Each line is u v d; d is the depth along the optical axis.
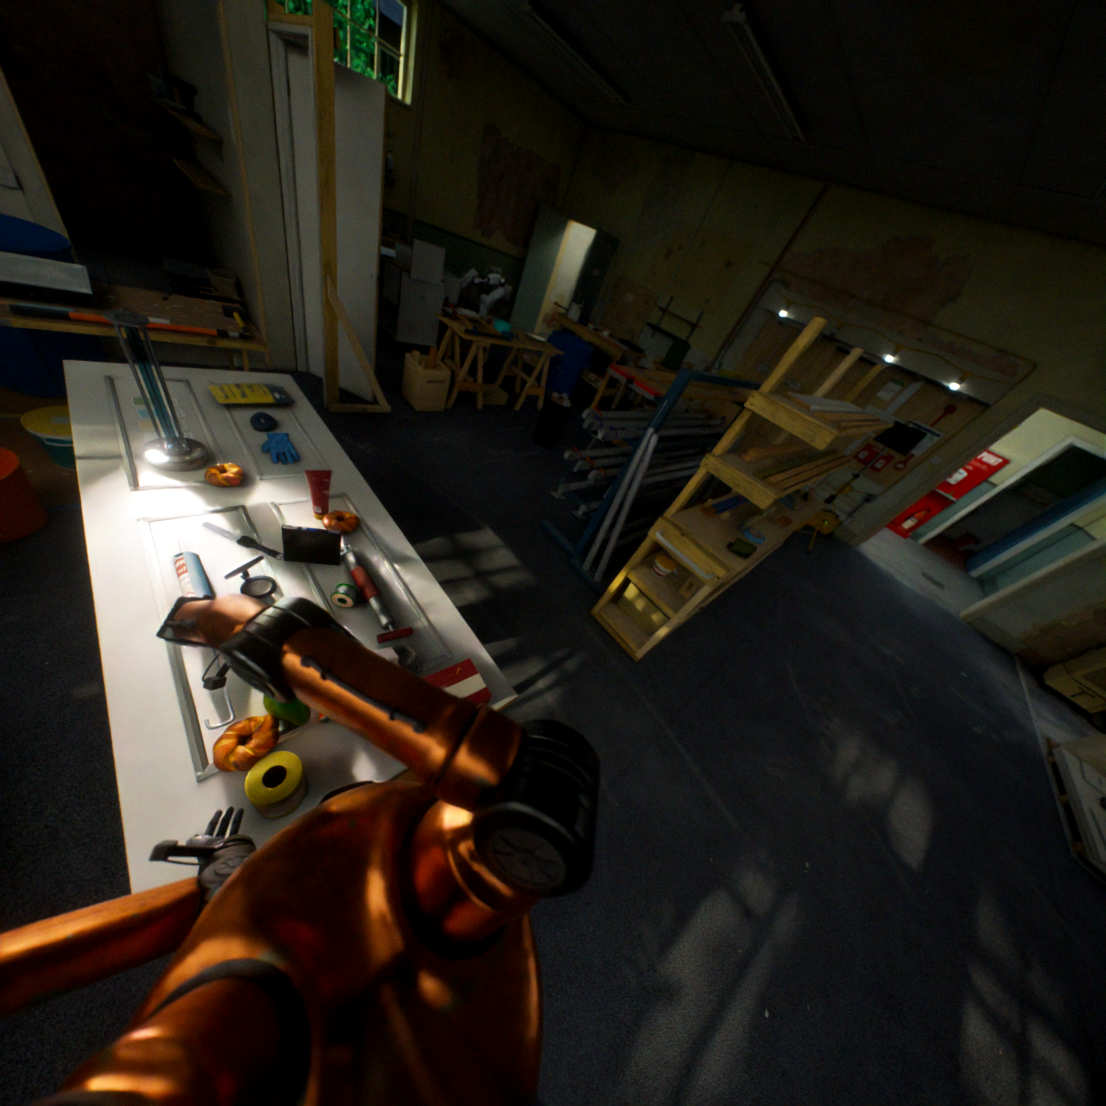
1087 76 1.978
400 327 4.417
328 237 2.387
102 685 1.330
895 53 2.360
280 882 0.356
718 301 5.518
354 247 2.748
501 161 5.886
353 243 2.734
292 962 0.316
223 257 4.030
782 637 2.968
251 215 2.613
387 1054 0.159
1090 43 1.824
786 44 2.685
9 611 1.396
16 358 2.040
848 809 2.005
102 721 1.261
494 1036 0.332
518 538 2.751
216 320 1.907
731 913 1.471
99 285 1.766
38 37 3.233
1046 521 5.478
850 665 3.003
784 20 2.494
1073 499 5.440
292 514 1.200
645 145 5.693
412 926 0.352
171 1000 0.298
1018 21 1.872
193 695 0.765
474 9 4.224
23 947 0.333
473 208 6.104
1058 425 5.071
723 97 3.697
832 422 1.434
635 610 2.325
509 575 2.436
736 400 2.670
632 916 1.360
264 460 1.338
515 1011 0.350
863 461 4.782
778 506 2.443
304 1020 0.296
